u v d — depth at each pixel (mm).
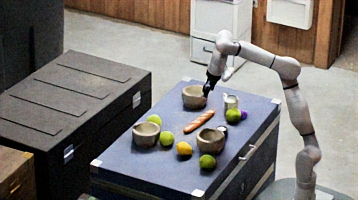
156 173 3783
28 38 5309
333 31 5902
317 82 5844
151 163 3851
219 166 3834
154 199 3756
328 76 5921
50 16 5243
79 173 4264
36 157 4011
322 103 5595
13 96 4401
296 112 3862
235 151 3941
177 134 4064
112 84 4525
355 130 5306
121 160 3869
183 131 4054
